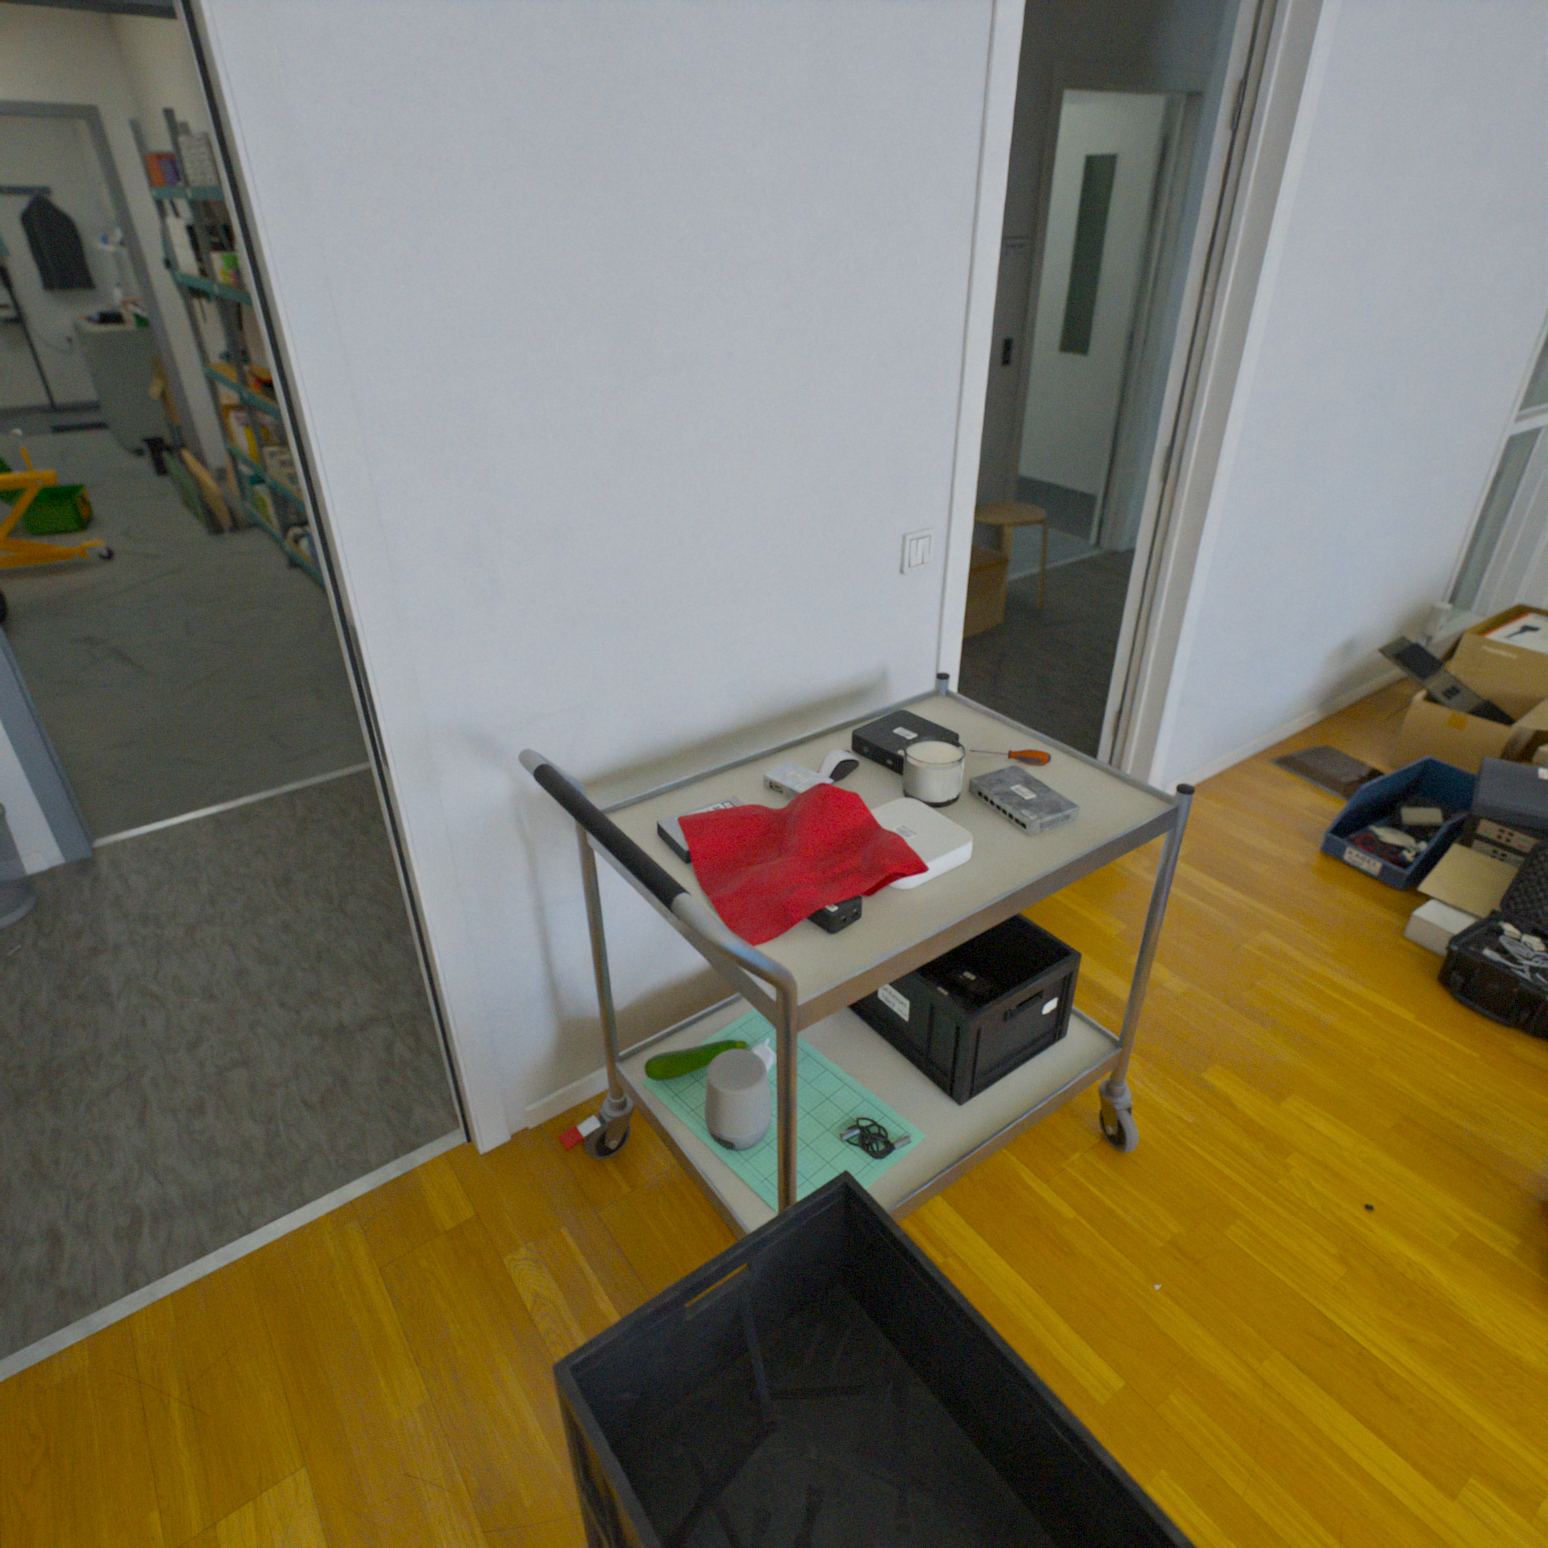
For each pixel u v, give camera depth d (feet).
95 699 12.787
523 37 4.213
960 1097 5.920
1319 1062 7.331
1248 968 8.216
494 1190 6.420
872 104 5.284
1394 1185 6.433
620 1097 6.418
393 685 4.965
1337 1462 5.053
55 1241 6.161
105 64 19.046
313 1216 6.265
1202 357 8.374
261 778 11.022
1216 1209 6.277
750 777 5.776
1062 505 18.434
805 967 4.342
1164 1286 5.839
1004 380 14.462
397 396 4.476
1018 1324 5.645
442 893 5.633
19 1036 7.658
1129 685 9.974
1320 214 7.997
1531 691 10.828
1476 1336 5.603
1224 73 14.589
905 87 5.360
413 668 5.032
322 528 4.602
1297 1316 5.690
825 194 5.331
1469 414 11.100
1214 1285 5.846
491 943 6.032
